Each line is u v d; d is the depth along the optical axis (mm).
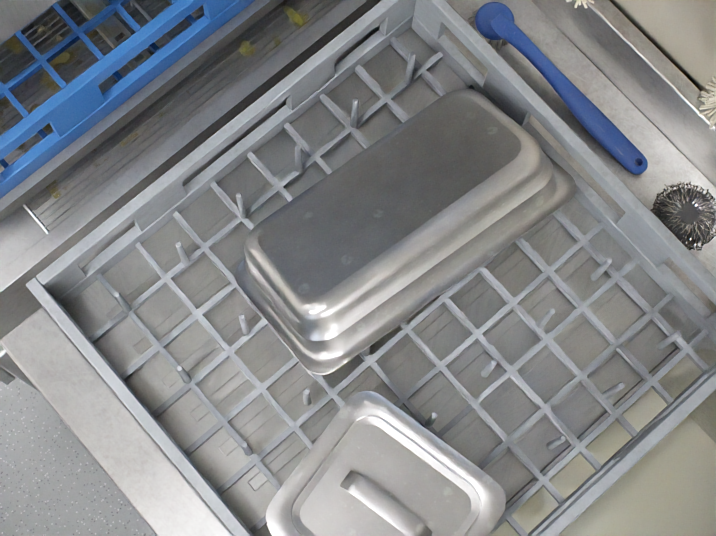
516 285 1298
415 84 1354
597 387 1272
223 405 1263
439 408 1265
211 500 1141
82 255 1203
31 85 1450
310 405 1264
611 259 1218
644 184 1327
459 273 1209
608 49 1313
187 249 1302
